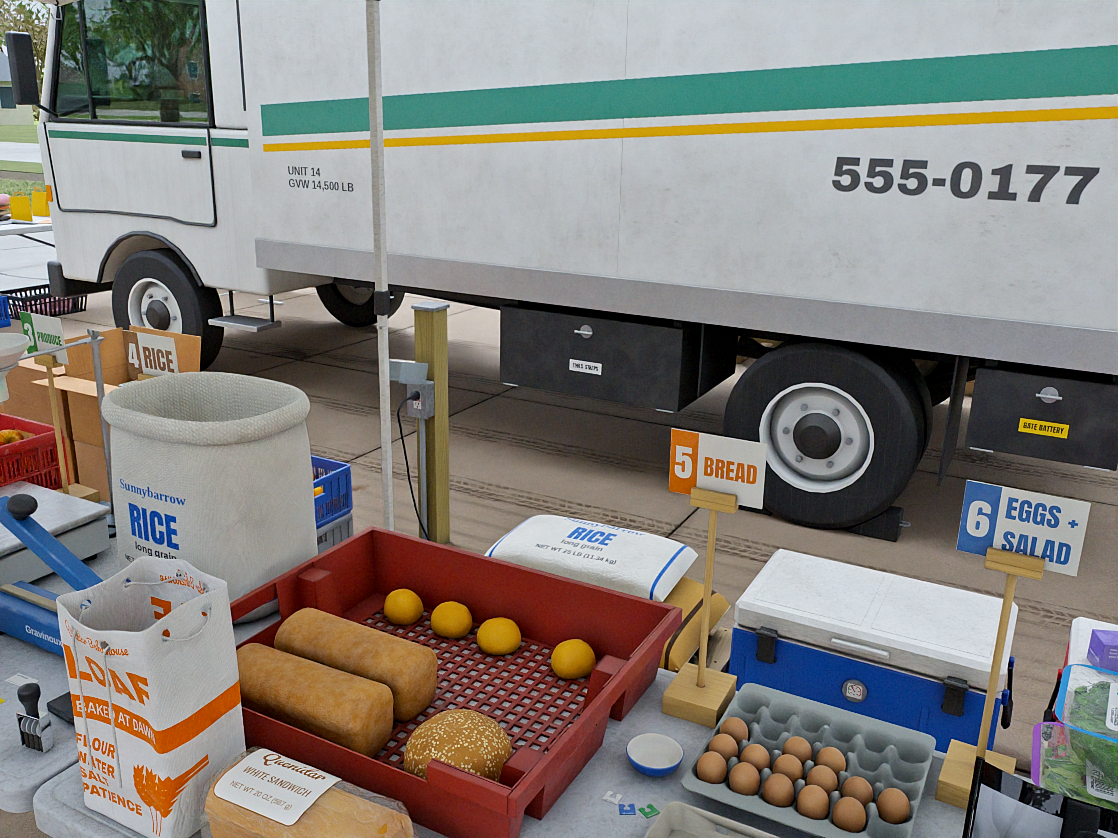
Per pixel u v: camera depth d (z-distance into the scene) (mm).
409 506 4251
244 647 1519
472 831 1266
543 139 4198
